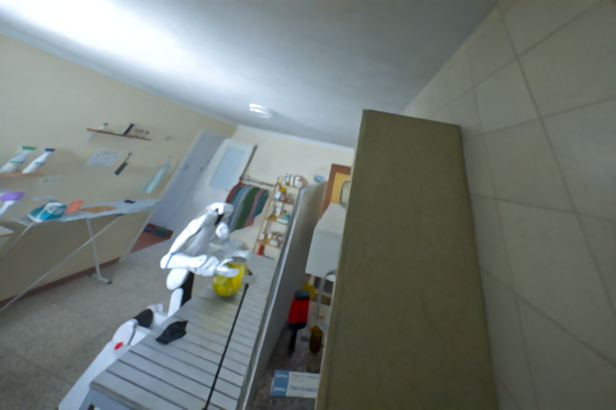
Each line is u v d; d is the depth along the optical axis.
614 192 0.206
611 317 0.194
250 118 3.149
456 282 0.370
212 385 0.834
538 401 0.244
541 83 0.313
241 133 4.316
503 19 0.432
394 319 0.348
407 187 0.462
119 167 2.271
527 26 0.361
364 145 0.522
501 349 0.306
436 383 0.309
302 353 0.980
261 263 2.000
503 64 0.408
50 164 1.761
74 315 1.695
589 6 0.261
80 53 1.711
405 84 0.937
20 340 1.436
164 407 0.806
